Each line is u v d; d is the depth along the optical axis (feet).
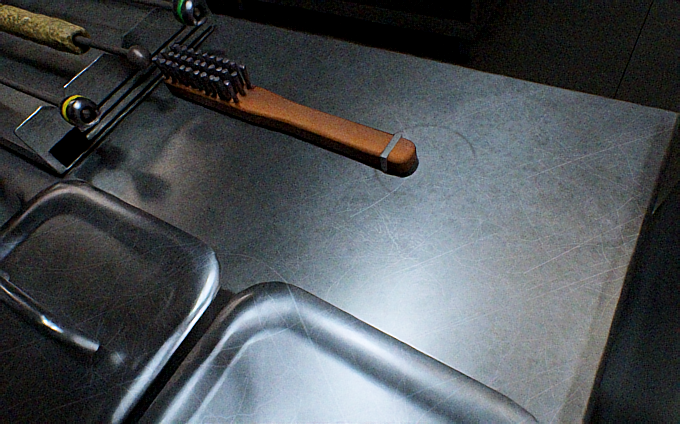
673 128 1.075
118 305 0.838
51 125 1.285
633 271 0.910
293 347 0.733
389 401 0.661
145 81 1.495
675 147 4.242
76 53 1.474
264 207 1.167
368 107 1.300
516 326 0.887
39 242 0.963
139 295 0.842
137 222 0.926
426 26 5.142
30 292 0.893
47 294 0.882
